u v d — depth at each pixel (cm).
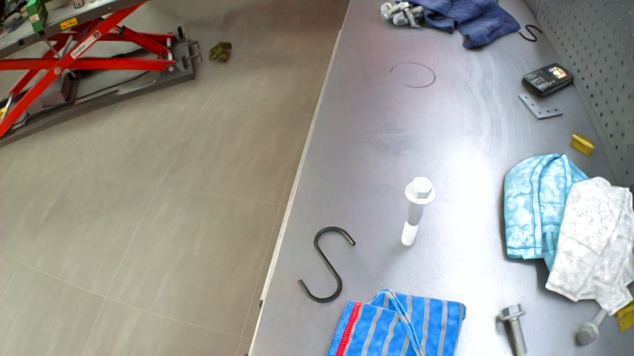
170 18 310.3
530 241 38.0
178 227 162.5
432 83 61.3
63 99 228.1
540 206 38.3
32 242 156.3
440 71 63.7
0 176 189.2
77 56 198.1
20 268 145.6
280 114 210.2
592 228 32.4
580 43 57.3
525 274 37.6
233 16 300.1
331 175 48.8
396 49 68.8
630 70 40.9
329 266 39.6
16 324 125.4
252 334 129.7
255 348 34.3
